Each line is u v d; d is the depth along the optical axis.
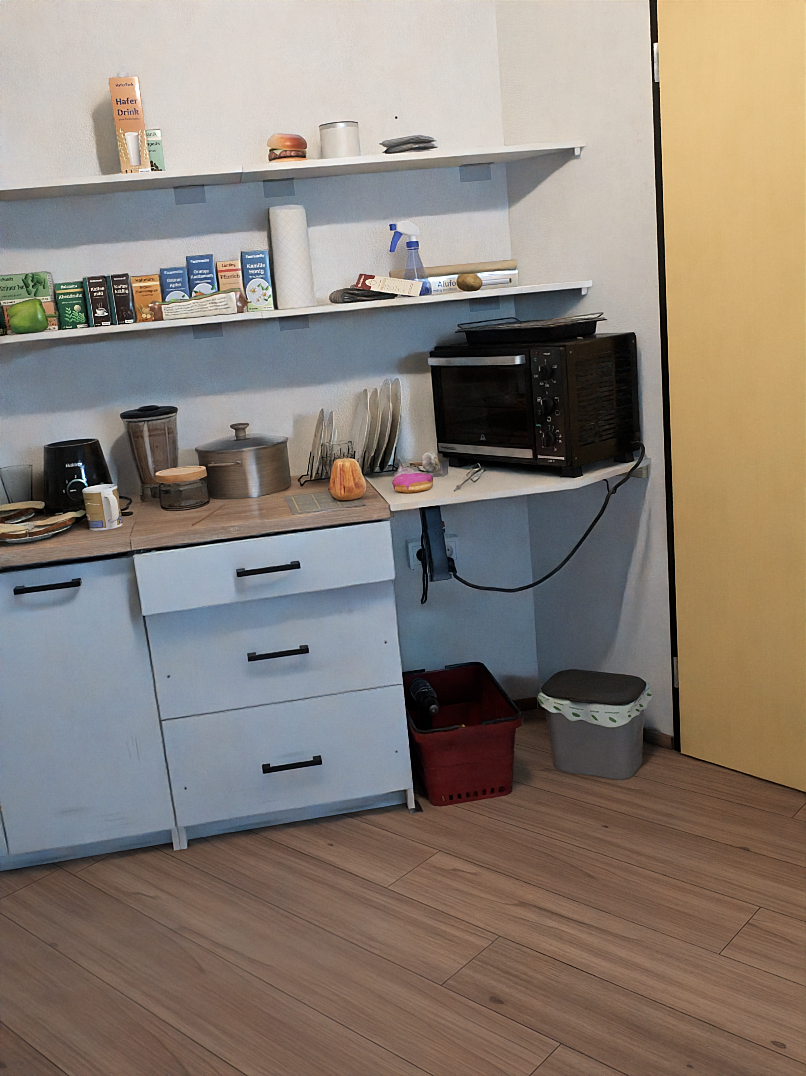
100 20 2.688
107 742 2.543
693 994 1.958
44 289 2.712
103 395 2.886
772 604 2.585
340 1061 1.872
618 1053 1.829
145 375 2.894
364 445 2.815
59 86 2.704
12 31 2.659
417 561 3.102
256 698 2.585
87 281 2.700
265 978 2.120
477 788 2.751
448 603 3.190
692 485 2.683
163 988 2.118
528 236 2.937
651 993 1.971
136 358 2.880
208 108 2.777
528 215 2.920
